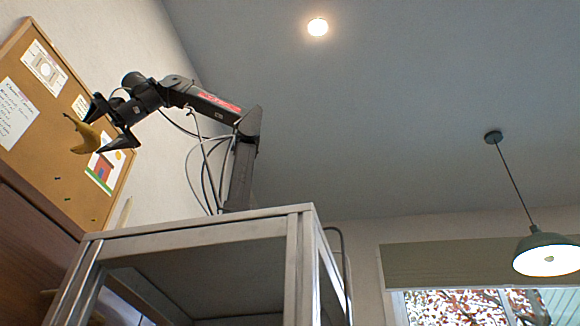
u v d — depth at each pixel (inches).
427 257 130.94
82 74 60.61
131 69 73.26
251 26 92.03
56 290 27.00
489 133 113.77
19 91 49.09
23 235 26.29
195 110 43.97
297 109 109.66
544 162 122.67
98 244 27.25
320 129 114.96
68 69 57.21
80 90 58.90
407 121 111.94
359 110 109.38
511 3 87.55
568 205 136.87
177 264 30.07
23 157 48.41
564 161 122.14
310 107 109.01
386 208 142.32
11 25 50.28
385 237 141.14
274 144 120.01
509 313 124.57
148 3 82.93
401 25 91.09
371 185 133.12
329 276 27.72
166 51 87.54
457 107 107.97
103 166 61.42
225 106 42.96
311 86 103.82
